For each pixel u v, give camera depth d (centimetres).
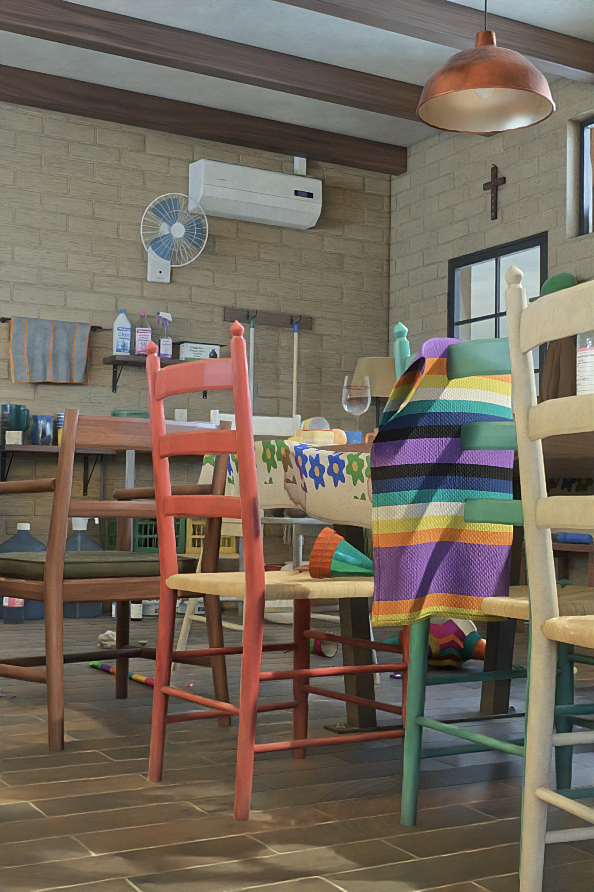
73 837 208.8
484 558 205.5
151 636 528.1
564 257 602.4
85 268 643.0
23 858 195.9
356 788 248.7
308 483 293.8
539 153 622.5
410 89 621.3
